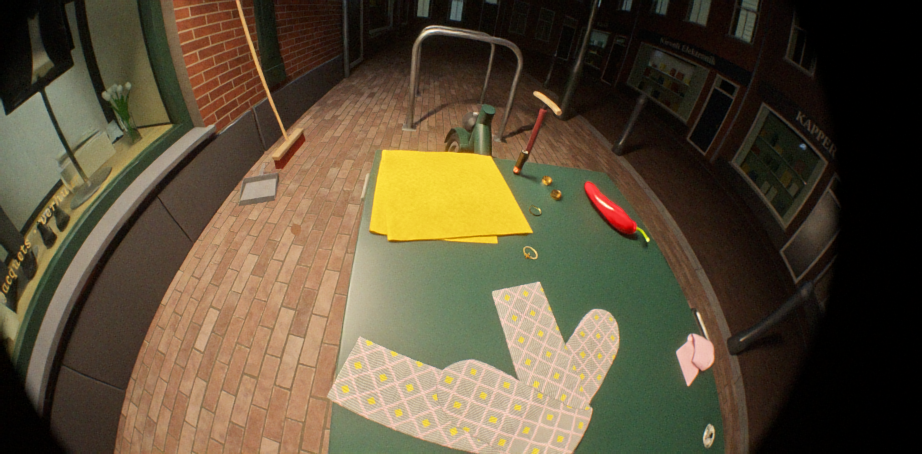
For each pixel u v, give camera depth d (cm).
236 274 87.4
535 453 10.8
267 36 124.2
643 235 31.2
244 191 126.1
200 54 78.7
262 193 126.0
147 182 63.2
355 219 118.5
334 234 110.3
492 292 24.0
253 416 47.5
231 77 107.8
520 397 15.1
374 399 15.4
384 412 14.6
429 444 12.8
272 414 50.0
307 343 71.9
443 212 32.2
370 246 27.8
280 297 83.5
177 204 81.8
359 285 23.9
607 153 208.9
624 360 16.4
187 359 54.3
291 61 170.6
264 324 74.0
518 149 185.5
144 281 59.0
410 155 41.6
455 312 22.3
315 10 182.4
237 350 63.8
